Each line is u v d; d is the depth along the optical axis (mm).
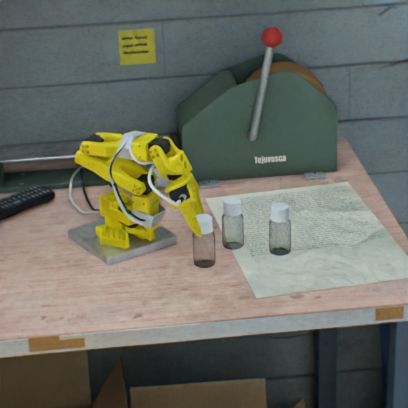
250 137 2399
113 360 2836
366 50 2588
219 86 2430
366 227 2241
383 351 2759
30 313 1990
